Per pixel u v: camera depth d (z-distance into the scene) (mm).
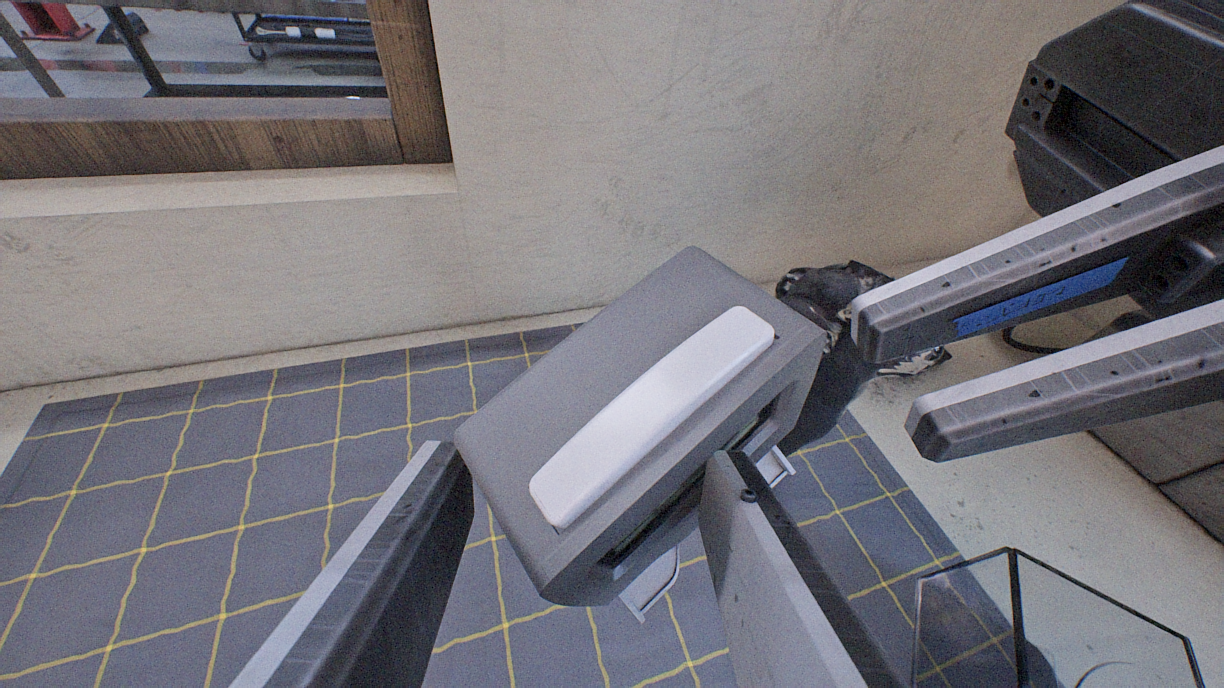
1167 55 76
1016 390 72
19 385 310
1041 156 110
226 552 251
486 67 251
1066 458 366
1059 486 346
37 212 241
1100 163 101
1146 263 82
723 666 241
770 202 401
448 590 76
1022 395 72
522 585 257
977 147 431
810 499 313
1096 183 99
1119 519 332
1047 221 80
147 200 258
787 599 54
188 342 326
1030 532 317
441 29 231
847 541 296
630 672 234
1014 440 81
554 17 242
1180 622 286
